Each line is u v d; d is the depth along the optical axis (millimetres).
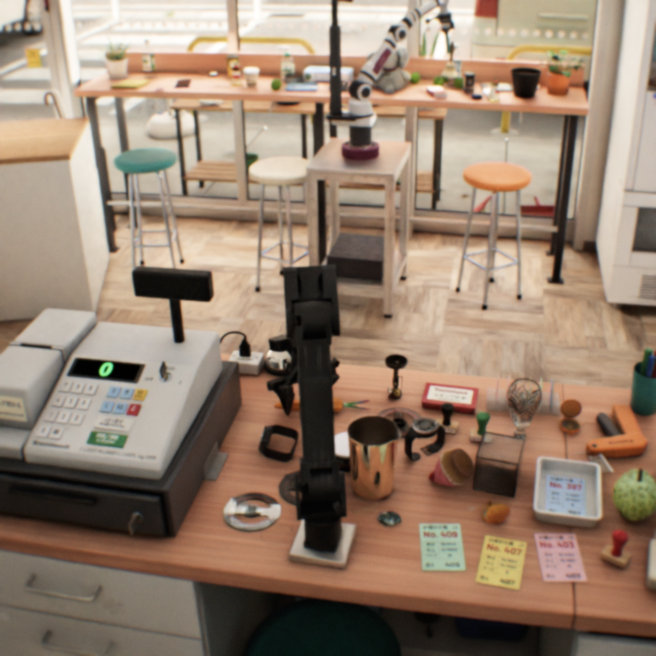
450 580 1344
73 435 1453
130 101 7495
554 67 3869
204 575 1385
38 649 1584
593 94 4182
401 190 4068
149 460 1406
